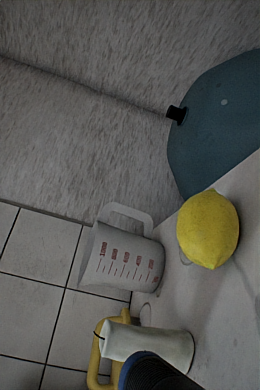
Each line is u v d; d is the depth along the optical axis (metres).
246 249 0.309
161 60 0.746
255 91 0.466
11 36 0.753
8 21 0.714
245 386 0.246
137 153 0.822
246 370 0.251
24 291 0.569
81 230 0.665
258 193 0.319
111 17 0.665
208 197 0.322
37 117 0.764
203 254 0.301
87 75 0.832
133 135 0.847
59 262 0.616
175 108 0.588
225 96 0.493
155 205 0.766
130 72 0.797
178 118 0.594
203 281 0.372
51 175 0.705
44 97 0.800
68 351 0.548
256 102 0.460
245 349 0.262
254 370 0.242
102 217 0.531
